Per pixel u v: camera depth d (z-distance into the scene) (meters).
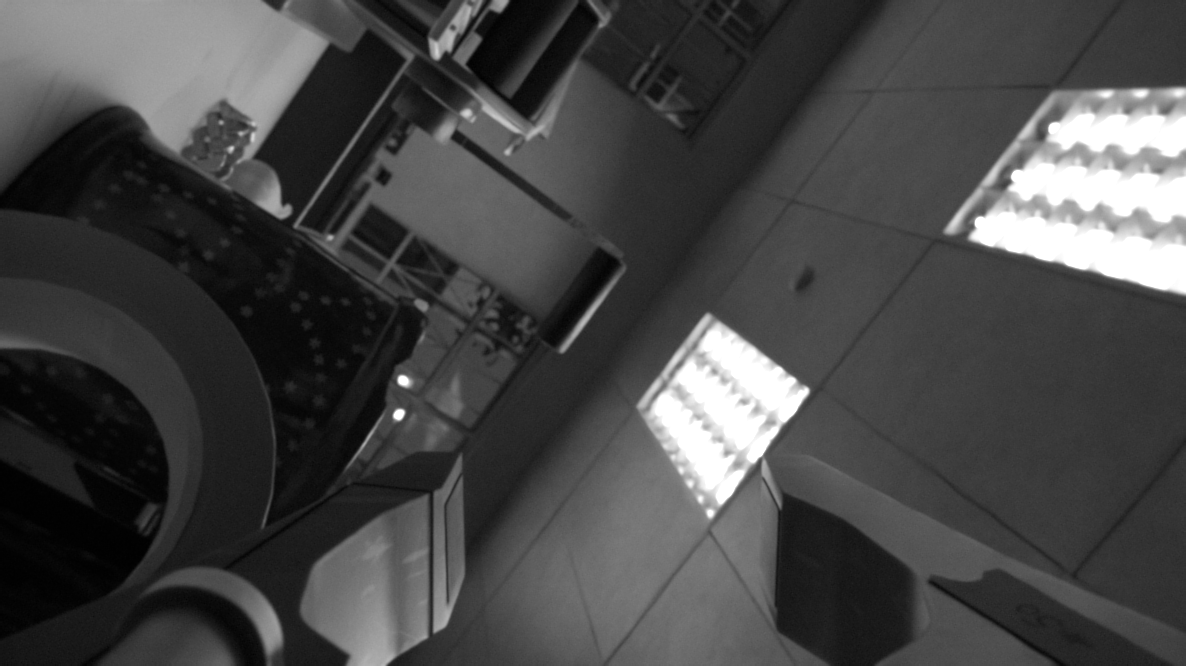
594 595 3.368
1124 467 1.788
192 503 0.205
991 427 2.155
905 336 2.667
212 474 0.210
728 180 4.688
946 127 3.196
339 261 0.348
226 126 0.460
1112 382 1.933
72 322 0.219
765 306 3.582
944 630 0.103
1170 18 2.492
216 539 0.206
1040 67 2.909
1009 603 0.108
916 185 3.135
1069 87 2.697
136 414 0.292
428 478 0.155
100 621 0.105
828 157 3.925
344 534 0.131
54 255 0.207
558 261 4.649
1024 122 2.790
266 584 0.115
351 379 0.312
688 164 4.633
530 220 4.574
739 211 4.458
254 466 0.215
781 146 4.495
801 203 3.894
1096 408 1.929
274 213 0.621
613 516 3.628
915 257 2.880
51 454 0.404
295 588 0.114
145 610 0.088
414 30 0.374
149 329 0.212
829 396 2.824
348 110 0.693
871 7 4.569
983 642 0.100
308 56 0.628
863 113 3.886
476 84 0.384
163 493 0.311
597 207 4.612
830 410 2.773
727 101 4.667
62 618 0.106
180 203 0.306
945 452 2.238
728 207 4.630
